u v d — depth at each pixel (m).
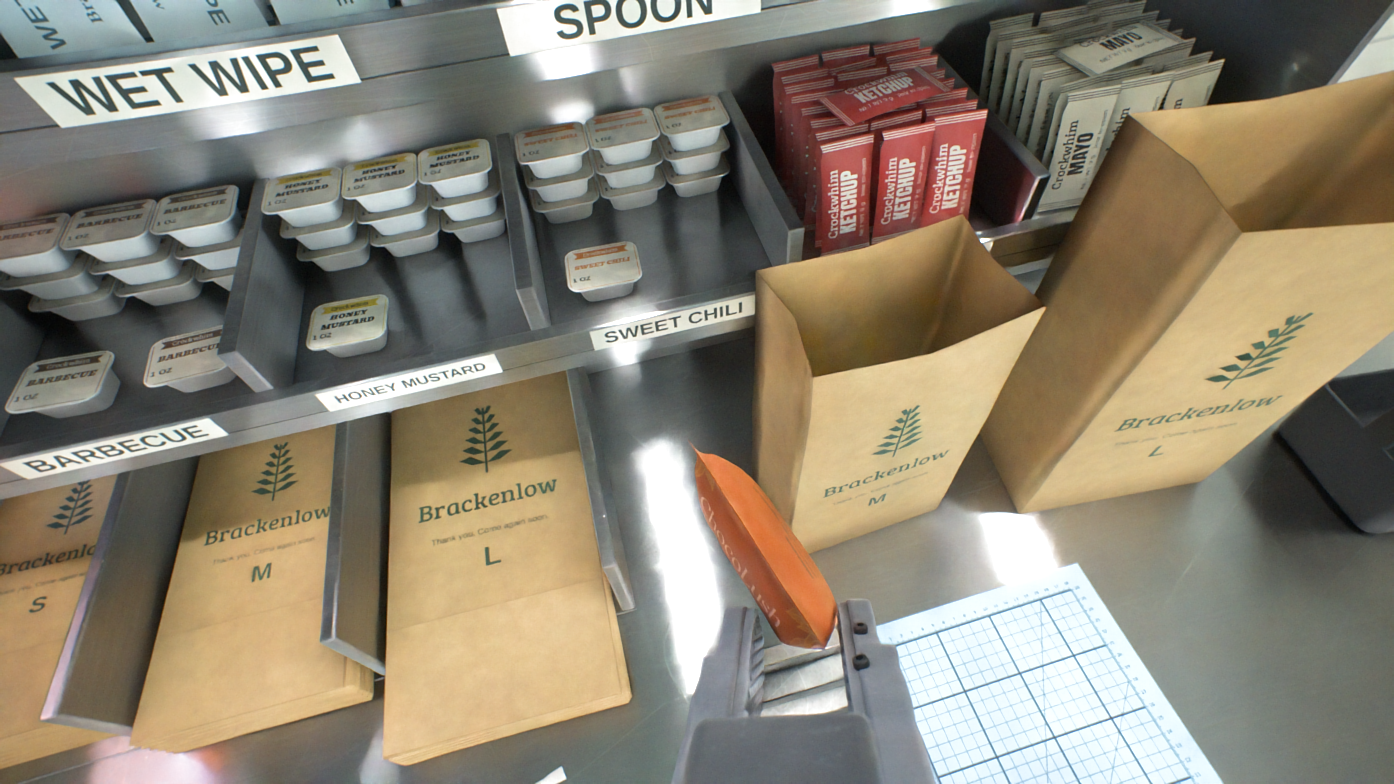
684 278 0.510
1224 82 0.516
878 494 0.555
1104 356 0.473
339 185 0.487
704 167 0.543
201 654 0.535
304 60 0.281
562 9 0.290
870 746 0.107
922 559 0.606
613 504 0.635
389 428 0.684
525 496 0.617
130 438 0.426
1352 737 0.513
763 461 0.599
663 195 0.569
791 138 0.521
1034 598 0.579
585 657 0.529
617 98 0.532
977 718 0.527
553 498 0.614
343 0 0.301
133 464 0.446
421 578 0.575
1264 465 0.645
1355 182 0.462
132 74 0.270
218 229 0.478
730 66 0.535
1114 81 0.491
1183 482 0.632
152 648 0.548
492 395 0.686
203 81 0.278
